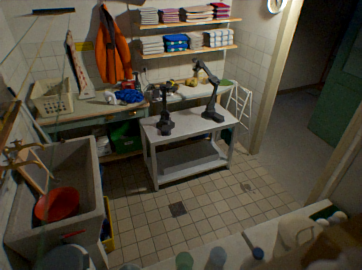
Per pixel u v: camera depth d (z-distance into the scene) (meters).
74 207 1.659
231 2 2.825
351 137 1.770
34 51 2.397
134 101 2.569
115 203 2.501
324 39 4.208
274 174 2.825
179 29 2.792
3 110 1.555
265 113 2.723
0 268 1.221
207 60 3.168
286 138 3.428
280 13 2.160
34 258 1.480
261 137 2.961
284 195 2.559
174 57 2.975
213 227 2.250
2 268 1.238
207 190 2.632
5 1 2.096
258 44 2.533
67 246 1.367
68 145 2.059
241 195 2.567
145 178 2.800
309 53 4.276
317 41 4.177
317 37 4.123
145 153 2.816
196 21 2.493
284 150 3.200
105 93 2.444
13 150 1.553
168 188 2.665
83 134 3.154
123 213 2.395
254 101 2.816
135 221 2.316
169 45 2.595
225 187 2.665
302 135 3.485
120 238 2.170
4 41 2.012
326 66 4.616
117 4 2.416
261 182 2.721
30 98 2.377
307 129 3.615
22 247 1.361
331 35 4.211
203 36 2.652
